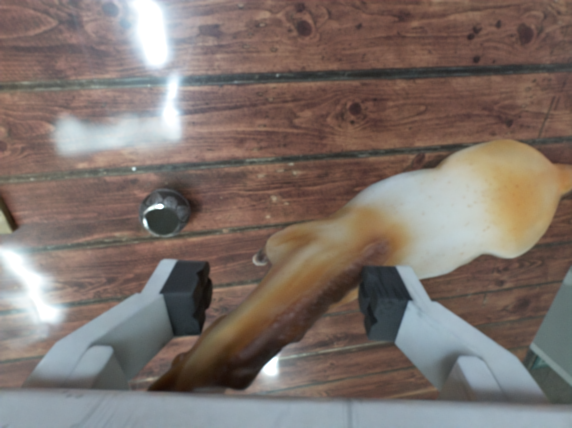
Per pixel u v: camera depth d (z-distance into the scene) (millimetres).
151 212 345
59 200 378
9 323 448
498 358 61
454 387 62
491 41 374
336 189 434
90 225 399
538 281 600
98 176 372
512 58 388
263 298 88
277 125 379
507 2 356
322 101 374
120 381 65
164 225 355
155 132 360
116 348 69
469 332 68
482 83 396
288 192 424
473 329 69
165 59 327
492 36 371
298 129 385
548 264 582
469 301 594
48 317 454
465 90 397
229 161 390
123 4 300
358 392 677
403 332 82
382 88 379
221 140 376
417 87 385
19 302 435
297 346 574
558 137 453
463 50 373
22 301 435
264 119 373
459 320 71
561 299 938
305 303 85
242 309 88
